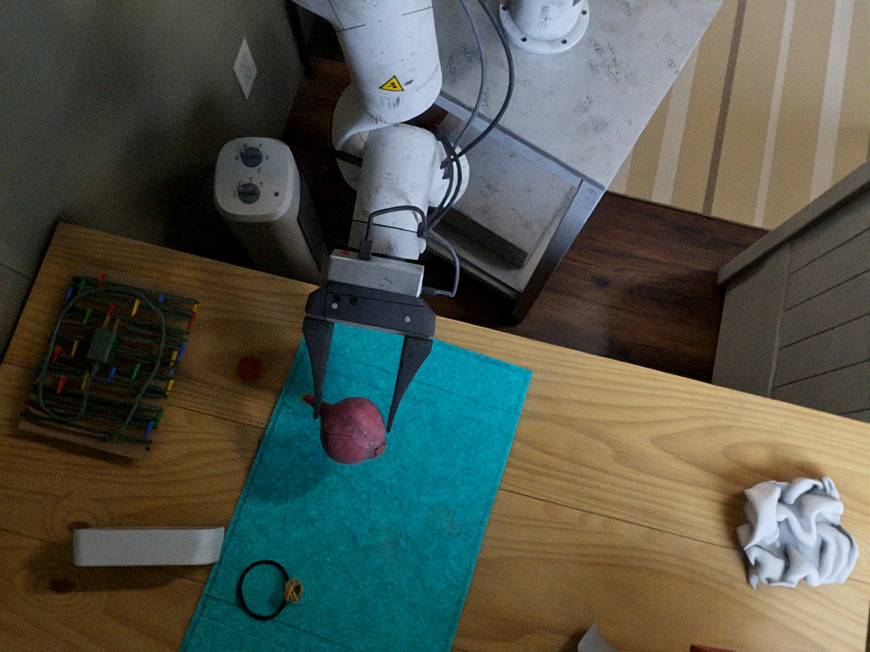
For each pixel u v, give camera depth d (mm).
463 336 898
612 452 870
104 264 904
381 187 711
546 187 1501
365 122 689
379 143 710
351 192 1752
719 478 867
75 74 892
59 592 813
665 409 885
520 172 1507
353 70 630
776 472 871
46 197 896
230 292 901
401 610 818
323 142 1781
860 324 1093
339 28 586
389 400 873
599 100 965
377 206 713
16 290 882
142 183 1133
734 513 858
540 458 866
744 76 1856
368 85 634
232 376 877
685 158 1796
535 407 880
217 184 1132
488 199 1490
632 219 1759
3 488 837
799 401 1219
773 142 1814
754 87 1849
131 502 838
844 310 1148
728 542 850
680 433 878
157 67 1089
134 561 760
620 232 1750
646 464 868
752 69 1862
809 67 1869
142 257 908
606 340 1686
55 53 844
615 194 1770
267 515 838
